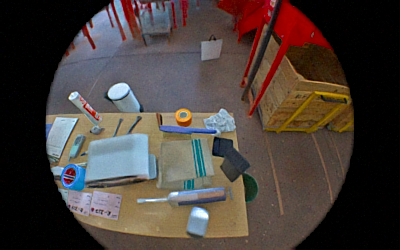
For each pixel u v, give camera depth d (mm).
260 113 1690
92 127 722
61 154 629
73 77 2347
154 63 2471
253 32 3216
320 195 1313
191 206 535
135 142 434
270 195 1345
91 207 513
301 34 877
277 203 1302
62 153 635
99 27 3659
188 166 609
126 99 1543
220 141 674
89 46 2984
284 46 987
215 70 2361
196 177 584
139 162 411
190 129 641
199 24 3402
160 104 1960
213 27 3304
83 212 497
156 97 2029
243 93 1898
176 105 1951
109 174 382
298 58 1865
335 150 1588
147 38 3009
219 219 510
